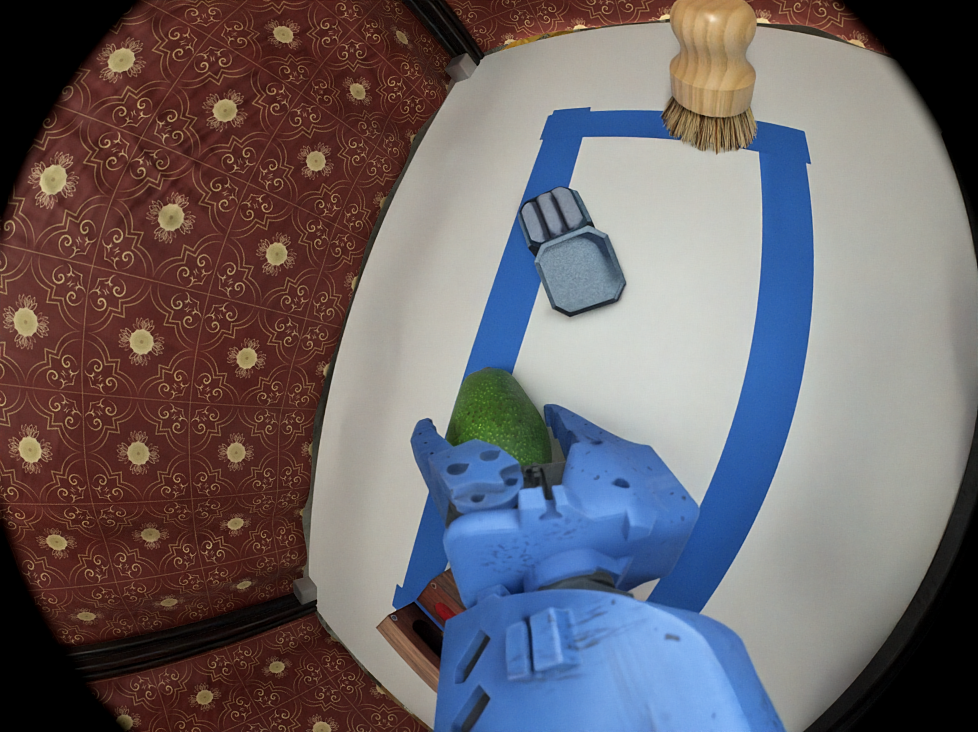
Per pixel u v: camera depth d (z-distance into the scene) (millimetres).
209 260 160
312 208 226
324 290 264
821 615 65
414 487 219
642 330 150
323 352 288
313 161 206
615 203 162
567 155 183
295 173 197
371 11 150
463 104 255
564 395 169
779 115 97
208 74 91
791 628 73
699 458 126
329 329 283
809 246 97
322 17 126
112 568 98
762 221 113
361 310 280
